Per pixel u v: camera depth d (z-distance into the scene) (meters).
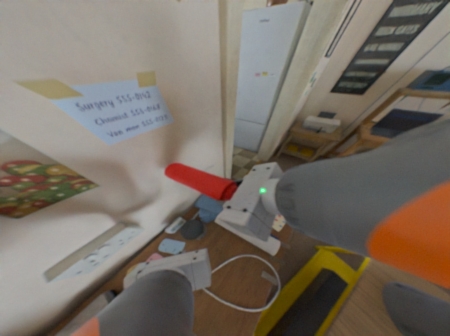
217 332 0.310
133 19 0.144
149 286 0.134
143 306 0.107
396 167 0.062
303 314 0.606
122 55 0.153
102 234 0.280
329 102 1.501
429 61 0.988
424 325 0.372
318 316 0.602
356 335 0.403
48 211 0.184
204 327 0.316
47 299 0.270
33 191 0.159
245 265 0.414
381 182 0.063
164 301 0.119
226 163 0.597
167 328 0.092
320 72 1.255
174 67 0.205
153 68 0.184
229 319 0.326
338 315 0.436
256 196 0.136
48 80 0.124
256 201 0.130
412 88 0.984
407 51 1.003
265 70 1.130
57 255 0.232
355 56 1.144
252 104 1.442
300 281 0.763
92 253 0.256
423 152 0.060
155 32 0.164
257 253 0.440
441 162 0.053
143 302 0.112
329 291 0.669
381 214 0.059
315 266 0.821
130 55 0.158
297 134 1.550
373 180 0.065
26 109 0.124
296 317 0.599
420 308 0.395
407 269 0.061
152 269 0.199
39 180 0.157
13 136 0.126
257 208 0.128
